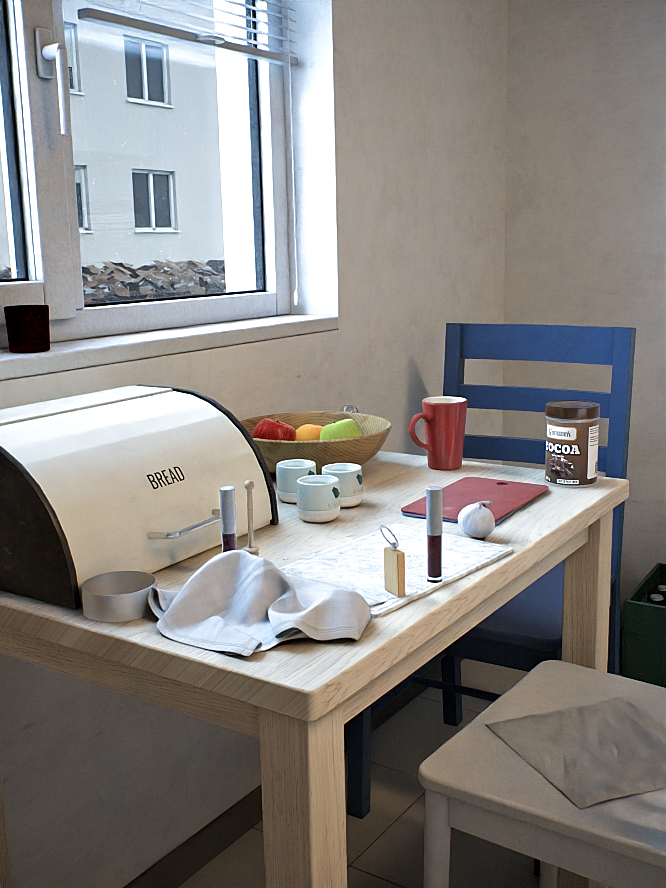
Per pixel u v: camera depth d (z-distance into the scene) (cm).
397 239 220.0
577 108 250.0
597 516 146.5
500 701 144.8
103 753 158.2
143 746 165.9
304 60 196.7
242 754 189.5
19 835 145.3
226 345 174.4
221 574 105.8
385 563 108.3
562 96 251.6
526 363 270.1
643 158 243.0
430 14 222.9
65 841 153.1
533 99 256.0
